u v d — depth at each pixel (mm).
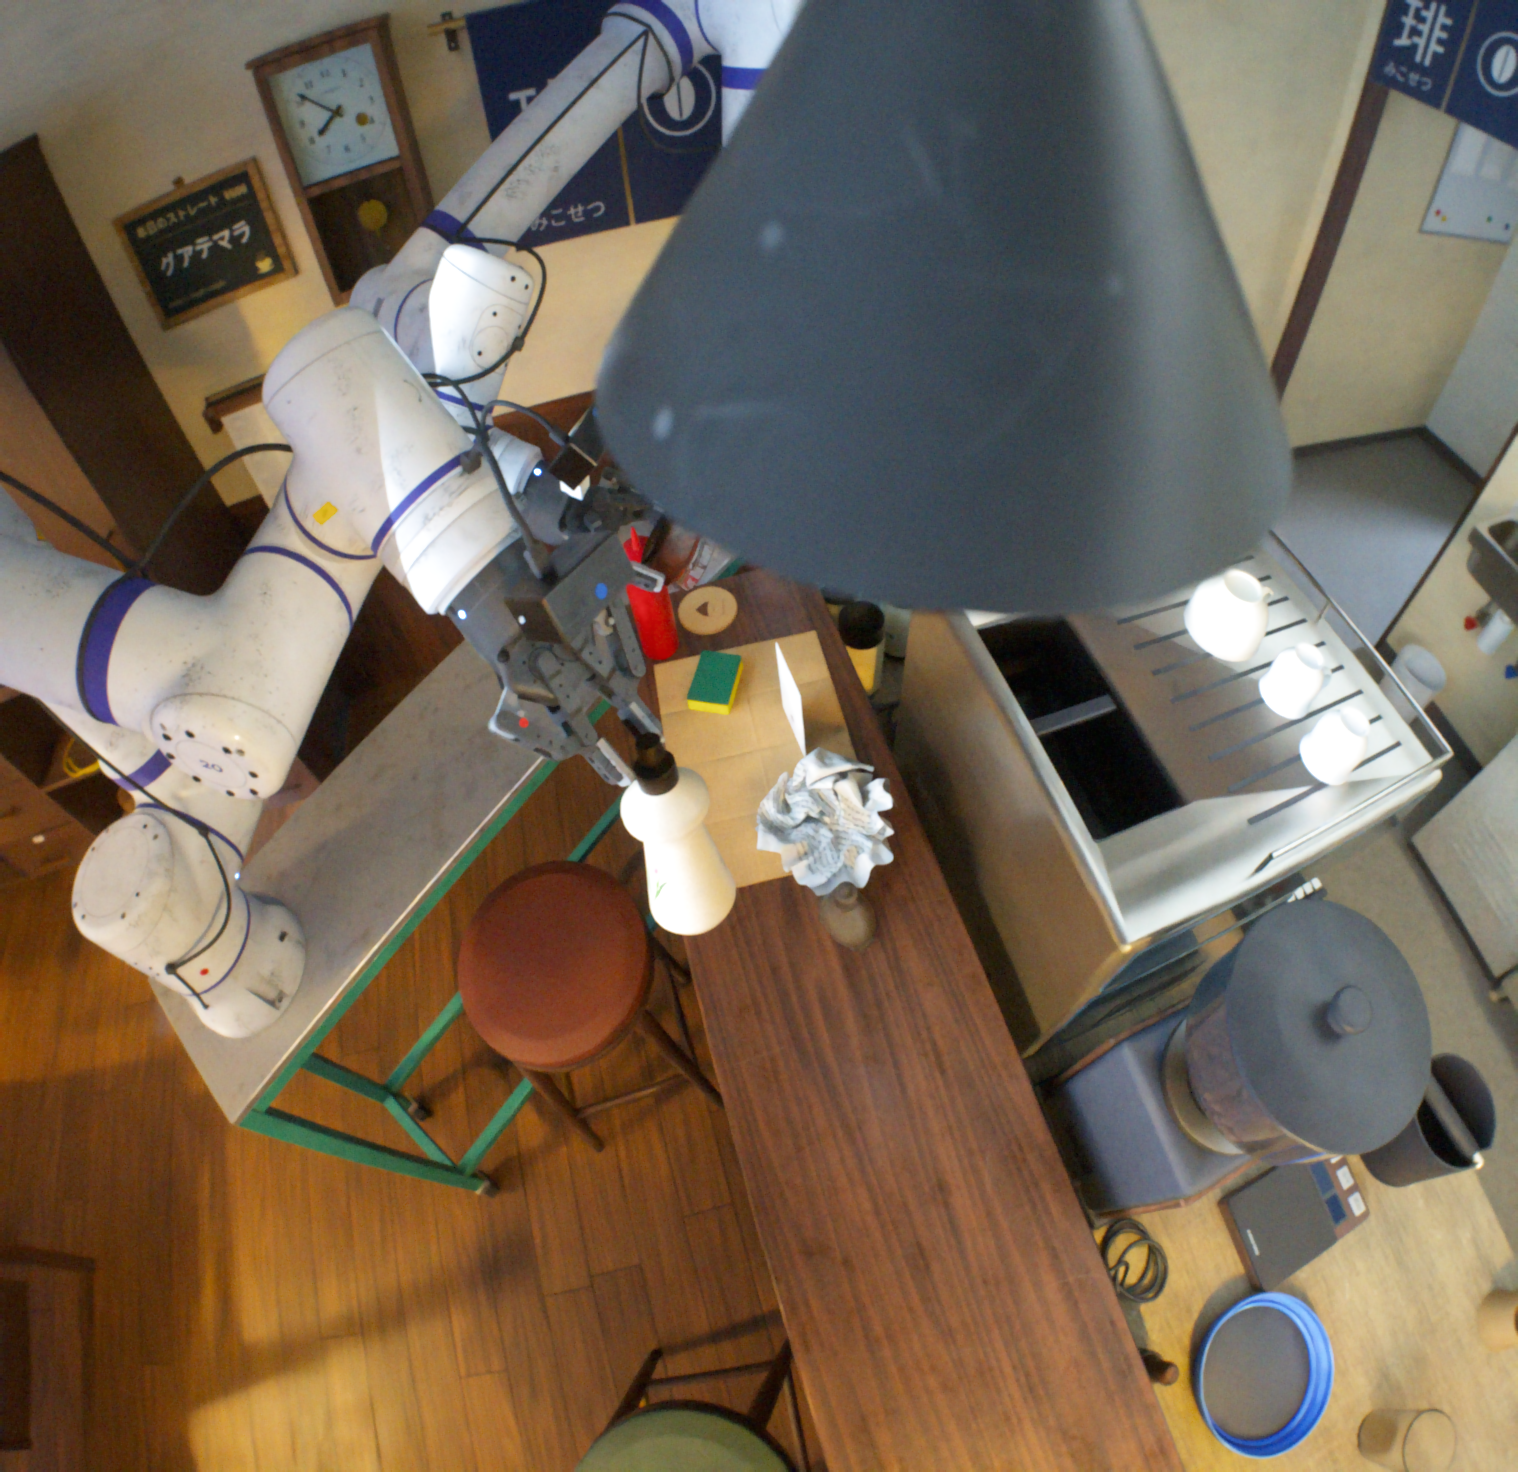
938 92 120
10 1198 1313
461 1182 1342
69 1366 1089
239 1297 1285
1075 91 118
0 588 337
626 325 192
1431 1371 557
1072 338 132
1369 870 1860
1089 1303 566
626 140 1423
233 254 1296
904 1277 596
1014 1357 545
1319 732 605
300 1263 1355
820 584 151
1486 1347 554
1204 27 1524
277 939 844
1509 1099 1411
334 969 879
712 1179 1523
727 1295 1372
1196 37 1545
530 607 408
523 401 1862
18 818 1660
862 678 1132
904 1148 668
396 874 963
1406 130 1853
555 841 2042
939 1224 623
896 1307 580
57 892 1910
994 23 113
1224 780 621
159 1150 1471
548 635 418
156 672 375
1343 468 3020
